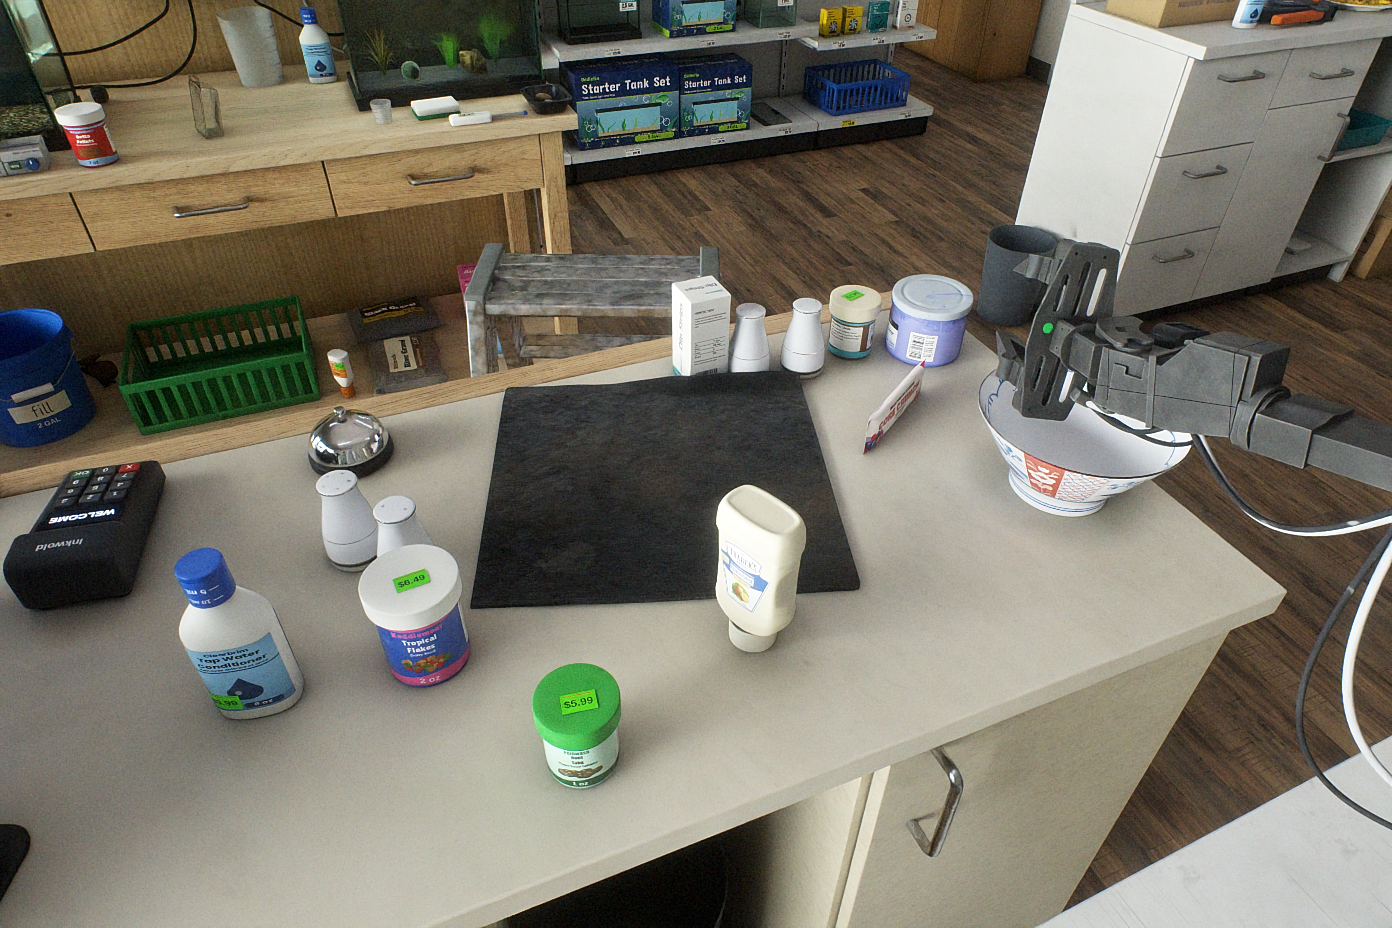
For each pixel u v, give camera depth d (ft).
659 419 3.288
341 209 6.137
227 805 2.108
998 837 3.241
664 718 2.313
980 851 3.255
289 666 2.267
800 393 3.430
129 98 6.388
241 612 2.101
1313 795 2.503
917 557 2.779
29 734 2.246
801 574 2.696
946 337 3.527
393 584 2.237
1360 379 8.963
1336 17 8.301
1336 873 2.331
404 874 1.989
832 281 10.376
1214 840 2.396
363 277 8.330
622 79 11.798
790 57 13.840
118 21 6.497
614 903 4.753
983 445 3.222
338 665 2.426
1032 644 2.521
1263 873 2.328
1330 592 6.714
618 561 2.726
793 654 2.480
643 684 2.394
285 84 6.690
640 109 12.131
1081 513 2.925
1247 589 2.697
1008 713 2.426
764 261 10.737
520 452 3.126
